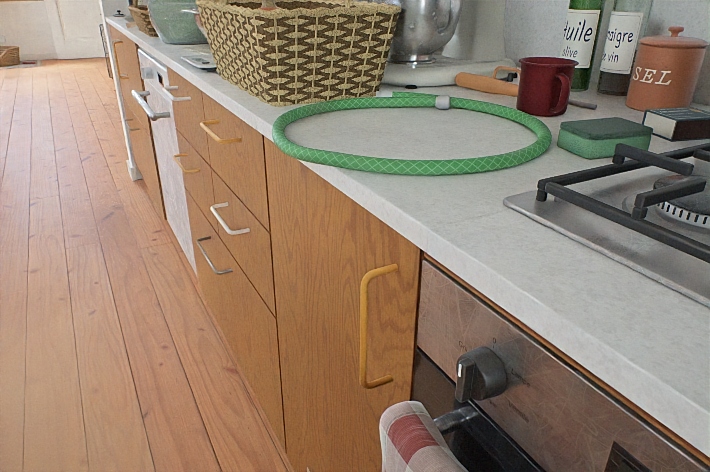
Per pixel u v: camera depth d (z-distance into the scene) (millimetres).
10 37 6923
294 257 854
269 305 1053
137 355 1665
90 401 1487
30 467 1289
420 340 549
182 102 1411
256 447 1345
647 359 316
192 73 1193
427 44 1044
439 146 699
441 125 795
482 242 452
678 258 414
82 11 7040
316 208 727
